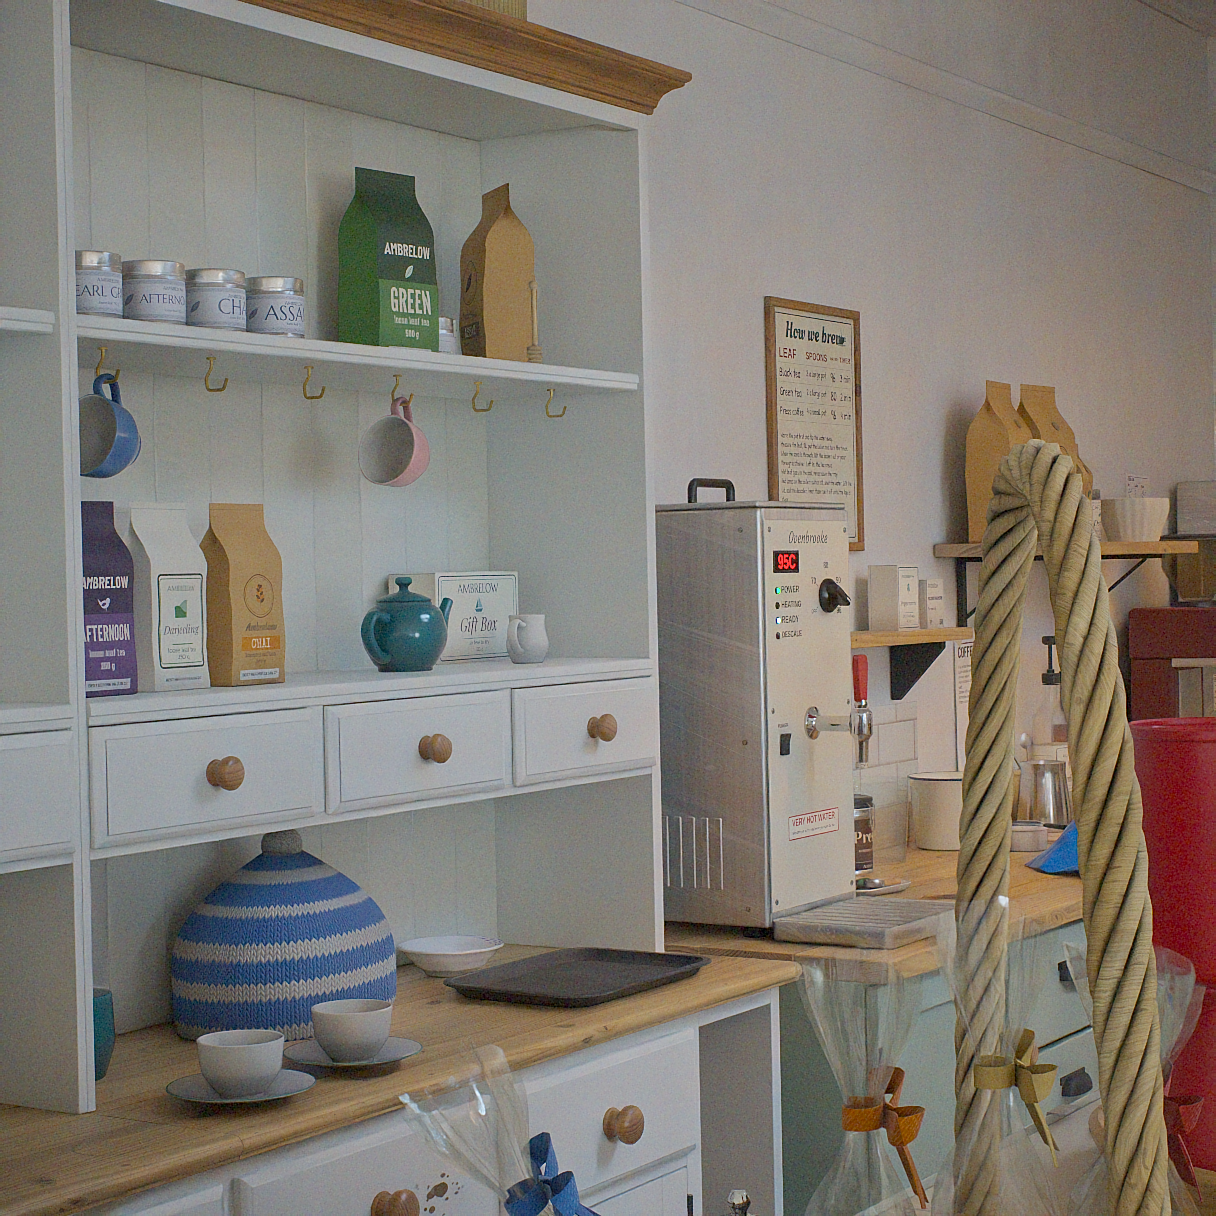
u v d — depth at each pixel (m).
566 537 3.271
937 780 4.300
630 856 3.226
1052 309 5.099
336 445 3.064
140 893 2.759
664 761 3.395
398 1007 2.866
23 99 2.332
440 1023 2.757
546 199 3.277
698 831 3.367
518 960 3.071
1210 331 5.944
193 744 2.442
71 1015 2.323
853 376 4.303
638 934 3.221
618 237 3.214
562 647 3.278
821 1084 3.183
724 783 3.343
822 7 4.236
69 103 2.324
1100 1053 0.597
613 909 3.242
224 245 2.891
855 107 4.339
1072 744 0.609
